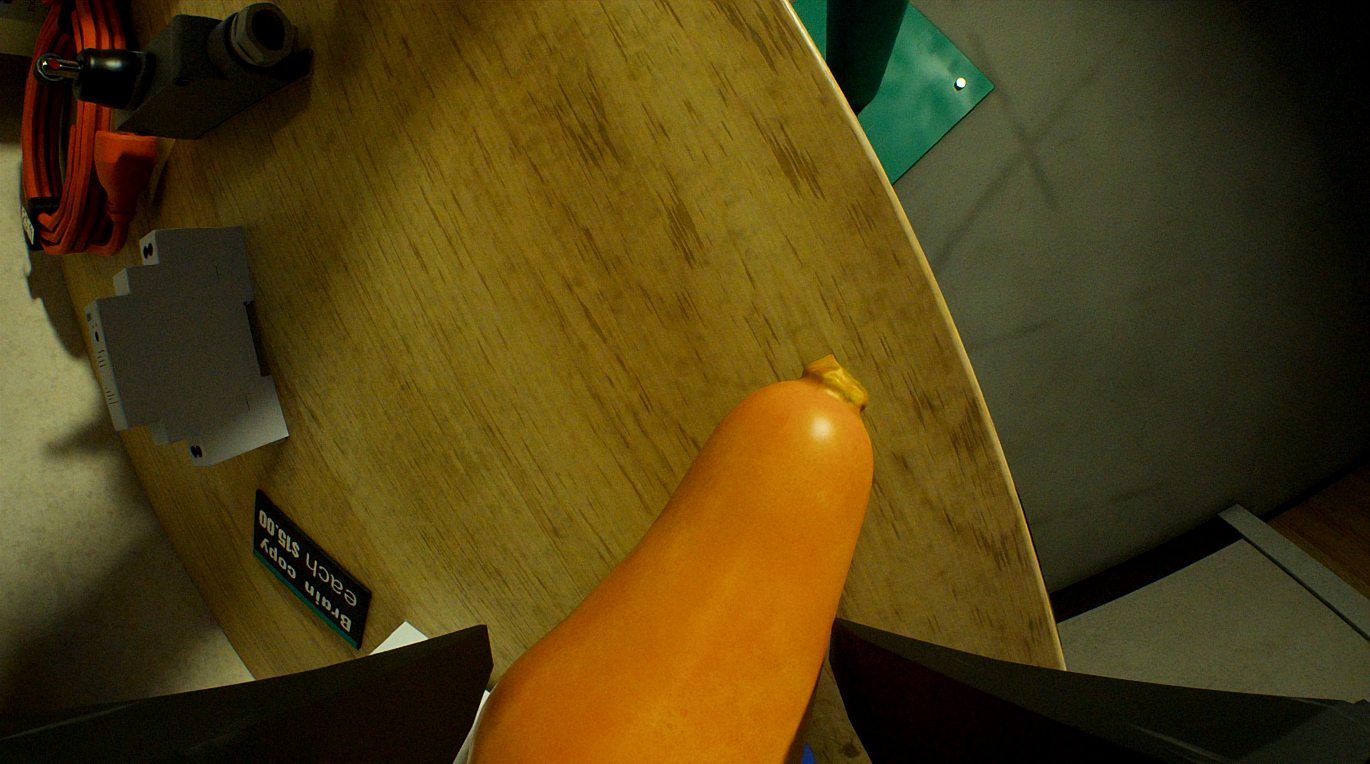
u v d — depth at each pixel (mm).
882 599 159
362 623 225
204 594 281
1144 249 831
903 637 78
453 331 171
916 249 133
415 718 65
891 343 140
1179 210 793
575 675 80
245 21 128
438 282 168
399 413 186
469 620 206
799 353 147
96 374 262
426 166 159
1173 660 698
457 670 78
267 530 228
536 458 176
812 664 82
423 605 211
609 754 69
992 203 888
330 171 169
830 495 84
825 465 85
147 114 142
